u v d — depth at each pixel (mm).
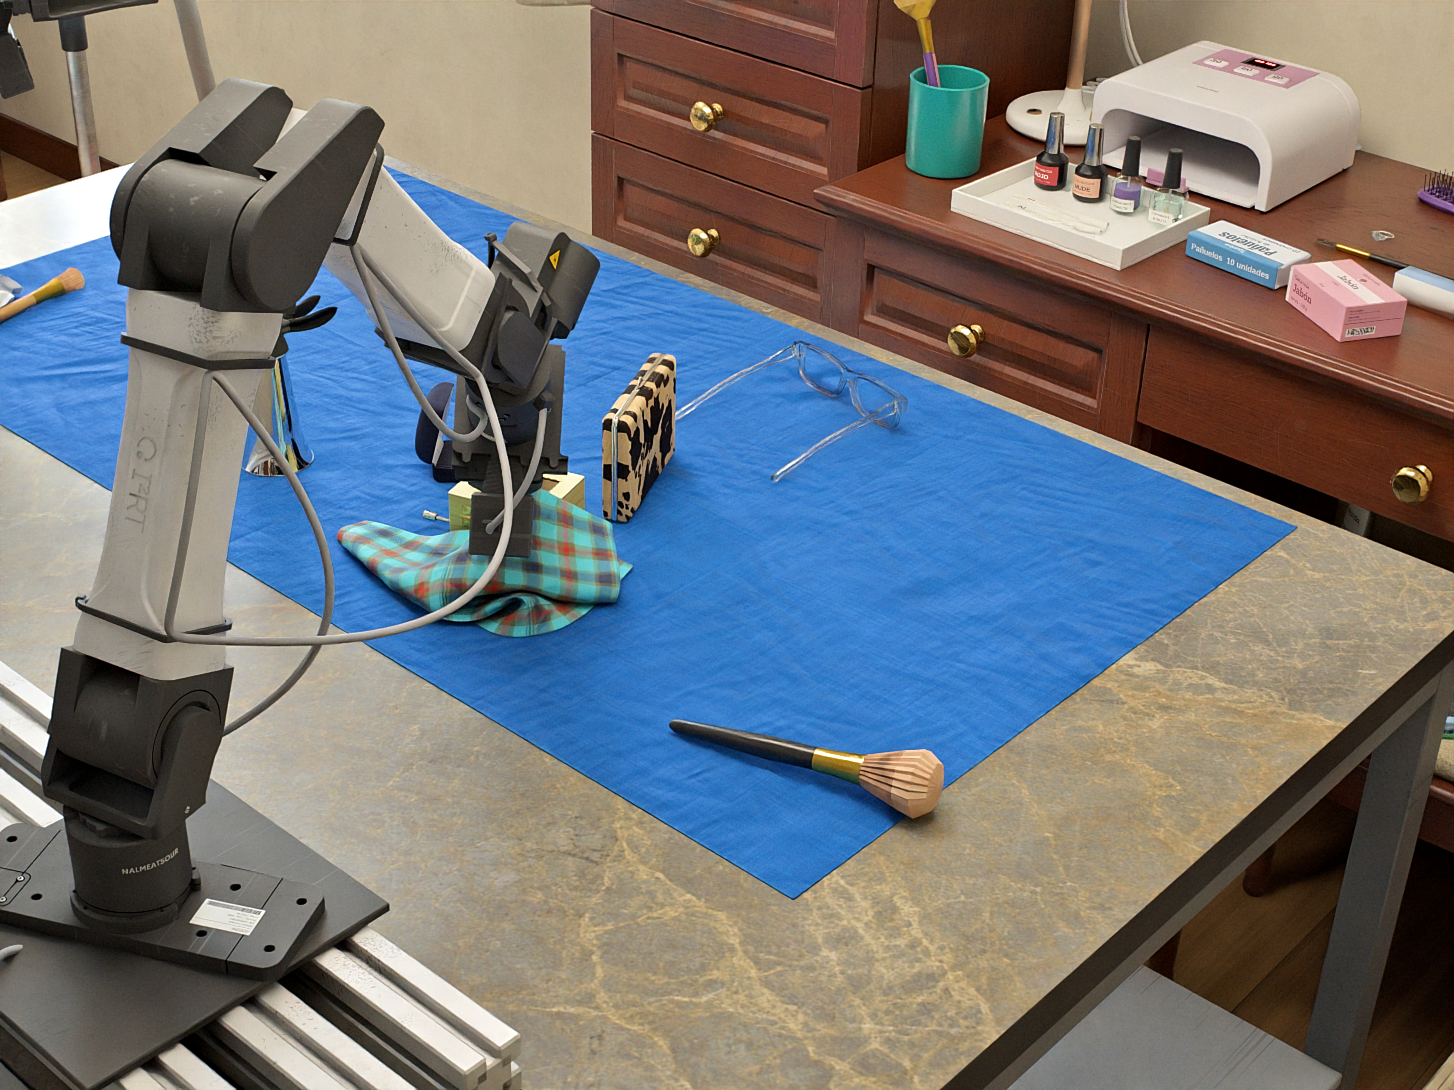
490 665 1450
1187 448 2051
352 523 1611
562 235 1348
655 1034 1148
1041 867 1280
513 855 1276
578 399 1801
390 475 1678
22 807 1238
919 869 1275
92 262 2025
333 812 1307
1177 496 1683
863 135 2196
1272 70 2162
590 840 1291
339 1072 1071
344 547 1580
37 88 4071
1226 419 1892
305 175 1048
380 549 1555
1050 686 1446
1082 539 1620
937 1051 1143
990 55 2320
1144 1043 1814
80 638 1091
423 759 1357
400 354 1165
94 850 1099
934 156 2110
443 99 3255
